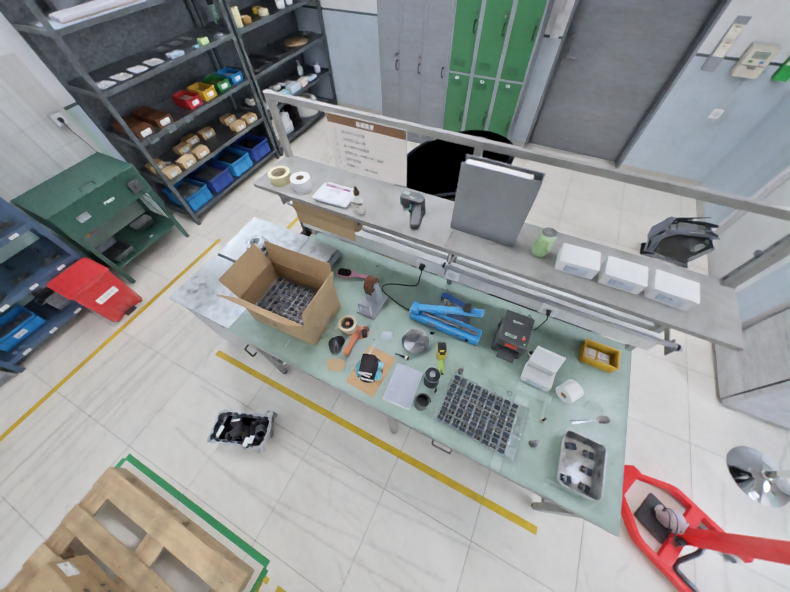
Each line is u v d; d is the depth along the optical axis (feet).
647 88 10.569
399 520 6.161
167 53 8.725
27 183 8.054
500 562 5.760
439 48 10.667
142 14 8.863
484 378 5.048
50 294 8.880
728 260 8.783
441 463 6.708
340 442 7.000
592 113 11.814
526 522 6.086
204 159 10.497
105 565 5.892
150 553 5.665
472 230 4.144
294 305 5.530
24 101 7.512
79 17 6.903
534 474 4.265
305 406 7.475
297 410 7.426
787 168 7.783
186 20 9.879
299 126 14.183
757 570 5.601
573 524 6.049
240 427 6.870
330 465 6.744
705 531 5.238
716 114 9.745
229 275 5.007
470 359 5.240
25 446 7.136
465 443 4.509
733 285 3.574
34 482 6.715
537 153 3.457
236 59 11.793
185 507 6.382
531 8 8.860
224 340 8.551
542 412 4.724
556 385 4.951
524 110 12.225
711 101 9.663
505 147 3.559
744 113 9.537
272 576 5.737
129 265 10.226
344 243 6.861
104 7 7.188
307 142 14.233
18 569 5.894
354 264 6.507
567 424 4.617
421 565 5.767
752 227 8.398
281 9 11.139
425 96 12.145
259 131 13.926
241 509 6.337
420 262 5.691
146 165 9.913
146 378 7.988
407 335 5.486
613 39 10.037
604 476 4.050
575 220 10.851
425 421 4.696
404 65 11.614
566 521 6.079
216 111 11.825
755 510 6.096
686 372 7.691
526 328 5.002
